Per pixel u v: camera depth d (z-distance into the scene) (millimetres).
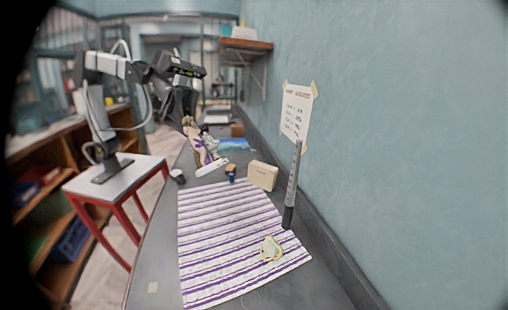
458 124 114
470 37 85
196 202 443
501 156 80
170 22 2429
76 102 916
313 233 371
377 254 215
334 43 265
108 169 466
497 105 79
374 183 221
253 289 258
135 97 1731
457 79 107
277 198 510
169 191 473
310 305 239
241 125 1006
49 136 554
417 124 155
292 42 424
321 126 339
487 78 82
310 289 266
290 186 327
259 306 232
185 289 232
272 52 597
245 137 1019
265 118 770
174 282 242
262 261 310
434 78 128
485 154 93
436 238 136
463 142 111
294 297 251
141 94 2855
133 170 529
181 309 203
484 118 91
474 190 103
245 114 1374
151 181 1804
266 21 641
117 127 1665
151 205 1452
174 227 356
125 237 1058
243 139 974
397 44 158
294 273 295
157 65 333
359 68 223
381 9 163
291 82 459
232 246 333
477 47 82
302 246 352
